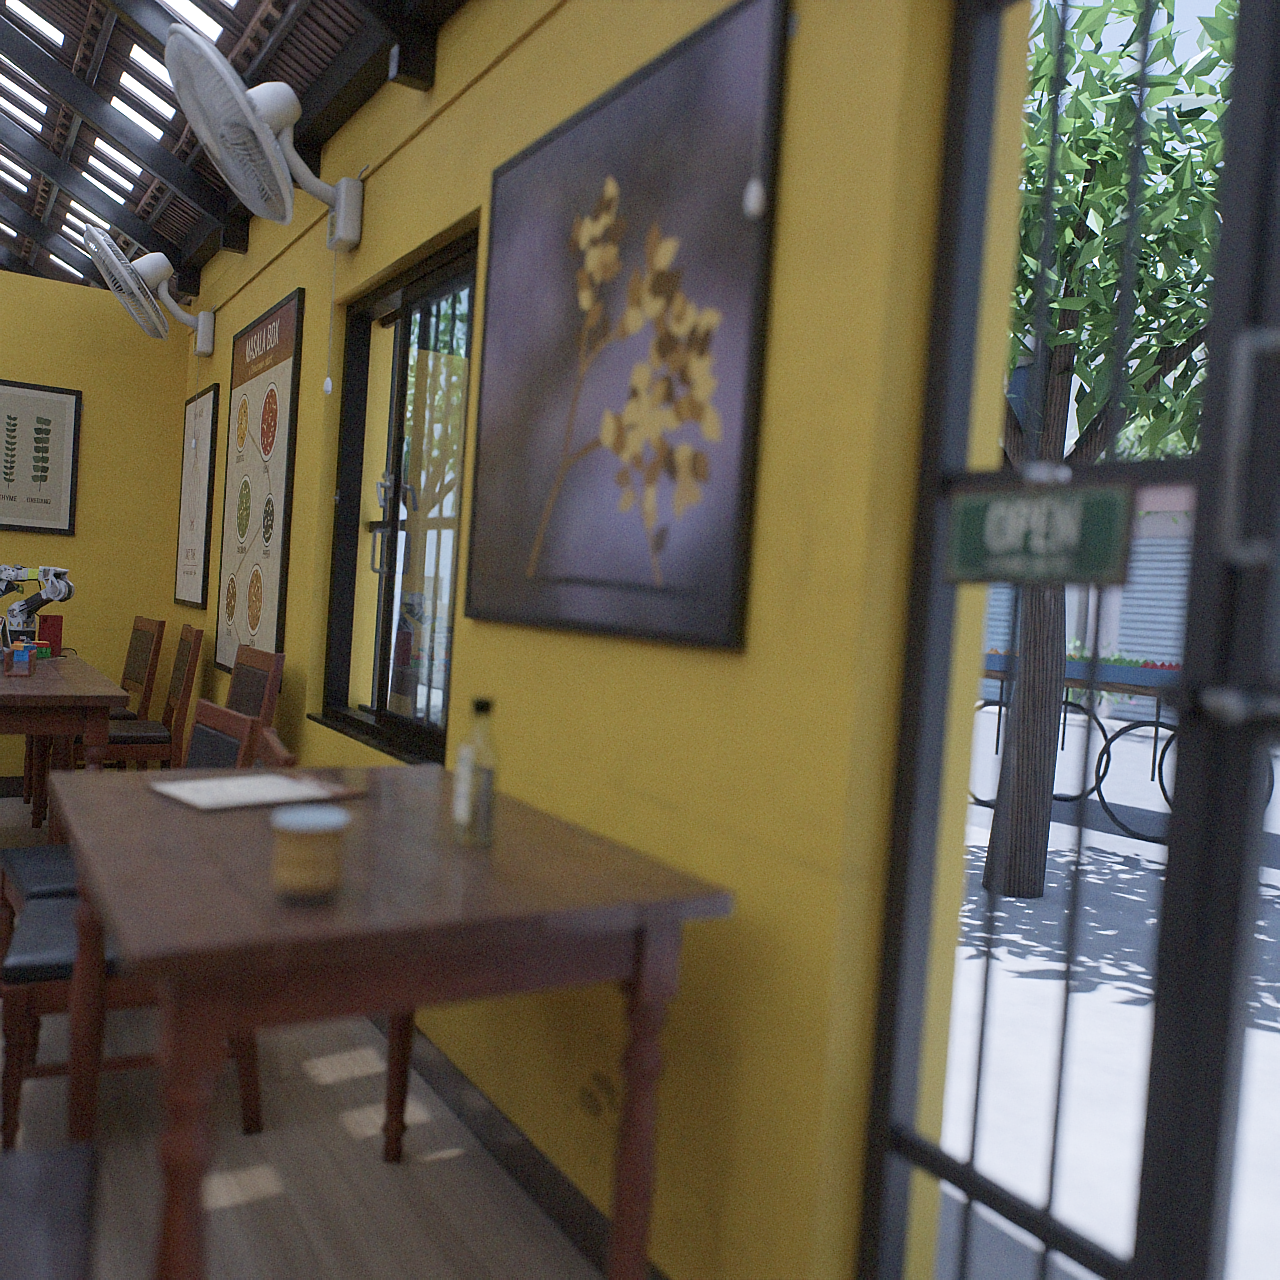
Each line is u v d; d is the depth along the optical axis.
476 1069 2.299
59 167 4.945
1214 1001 1.078
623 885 1.399
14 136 4.842
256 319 4.172
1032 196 3.784
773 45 1.556
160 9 3.307
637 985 1.400
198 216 4.877
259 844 1.480
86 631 5.323
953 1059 2.867
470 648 2.417
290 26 3.077
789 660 1.508
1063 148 3.597
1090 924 4.358
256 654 3.558
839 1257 1.446
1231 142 1.090
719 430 1.632
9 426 5.083
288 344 3.766
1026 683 4.702
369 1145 2.218
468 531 2.453
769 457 1.563
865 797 1.419
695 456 1.681
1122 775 9.209
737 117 1.627
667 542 1.736
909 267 1.401
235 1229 1.902
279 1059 2.583
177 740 4.470
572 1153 1.948
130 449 5.374
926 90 1.398
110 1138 2.175
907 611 1.430
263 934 1.111
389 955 1.168
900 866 1.421
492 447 2.312
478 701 1.560
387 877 1.359
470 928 1.214
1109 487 1.157
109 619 5.373
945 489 1.397
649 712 1.798
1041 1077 2.792
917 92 1.390
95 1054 1.856
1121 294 1.208
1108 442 1.214
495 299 2.332
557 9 2.190
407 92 2.918
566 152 2.085
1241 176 1.080
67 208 5.715
